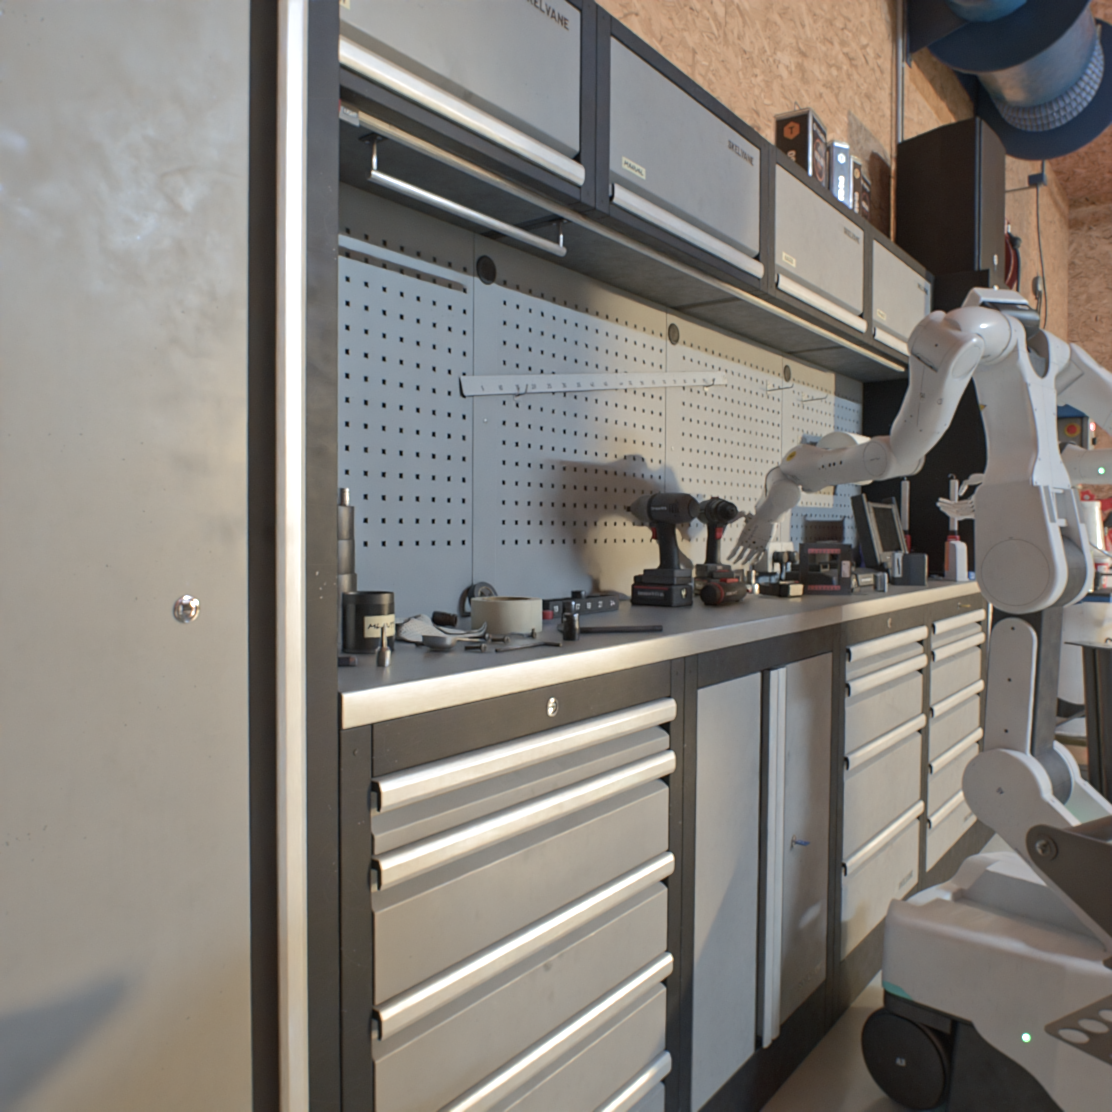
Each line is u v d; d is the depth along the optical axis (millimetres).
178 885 757
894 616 2272
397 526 1514
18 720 654
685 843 1446
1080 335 7072
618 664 1273
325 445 868
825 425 3087
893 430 1759
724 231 1890
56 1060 679
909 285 2908
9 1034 652
